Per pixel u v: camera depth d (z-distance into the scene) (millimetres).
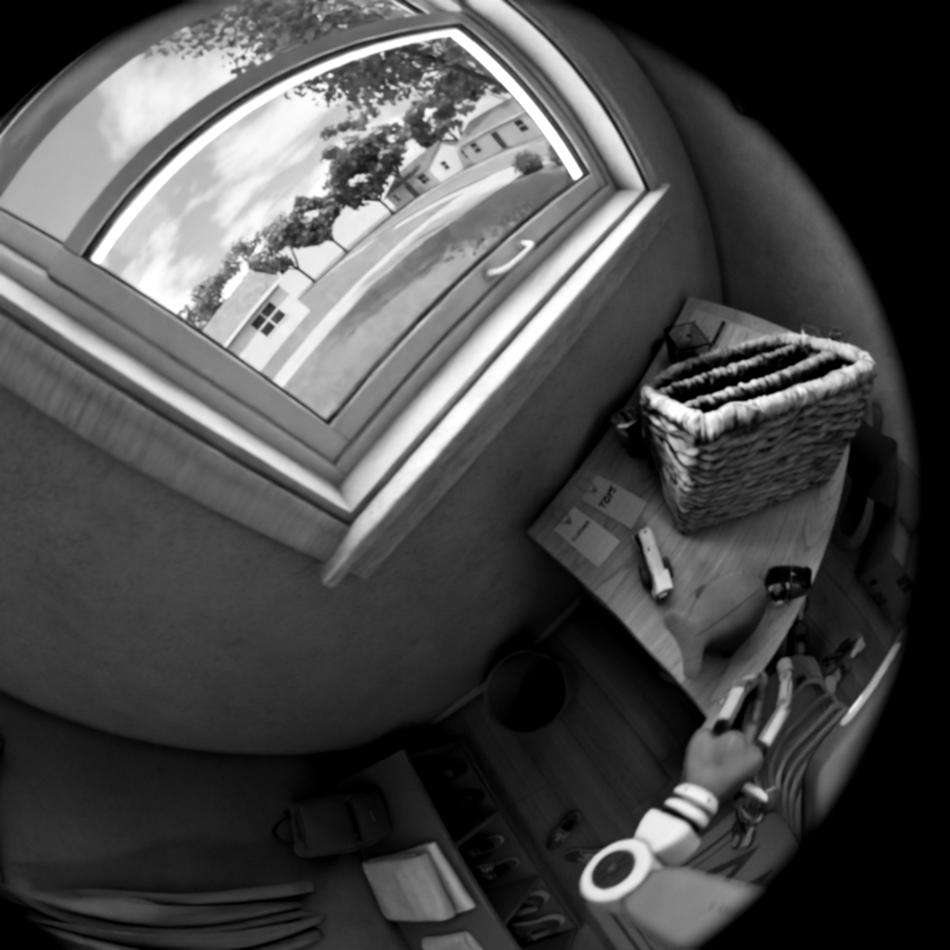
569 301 288
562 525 485
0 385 134
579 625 955
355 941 254
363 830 534
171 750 574
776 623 153
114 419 215
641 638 313
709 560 274
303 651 510
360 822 554
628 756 580
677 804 93
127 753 465
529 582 695
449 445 339
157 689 438
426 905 319
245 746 694
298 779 768
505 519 516
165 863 267
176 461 262
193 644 409
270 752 775
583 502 473
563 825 560
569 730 781
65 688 349
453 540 491
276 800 648
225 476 293
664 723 554
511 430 414
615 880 65
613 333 385
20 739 235
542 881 417
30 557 230
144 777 445
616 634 837
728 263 337
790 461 135
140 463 243
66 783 260
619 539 400
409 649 642
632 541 383
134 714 458
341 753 982
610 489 442
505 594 674
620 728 658
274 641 469
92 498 246
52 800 192
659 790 423
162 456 253
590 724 741
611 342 394
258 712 591
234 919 182
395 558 463
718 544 269
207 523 321
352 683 644
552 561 690
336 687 630
